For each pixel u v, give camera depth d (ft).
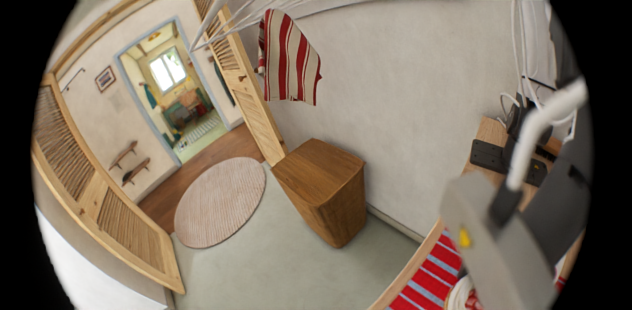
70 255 1.035
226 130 10.047
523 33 0.340
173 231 5.246
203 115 14.351
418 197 2.624
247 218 4.934
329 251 3.717
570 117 0.182
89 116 4.394
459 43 1.066
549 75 0.318
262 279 3.539
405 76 1.710
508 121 0.676
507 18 0.587
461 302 0.371
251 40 3.579
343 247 3.701
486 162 0.851
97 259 1.699
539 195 0.199
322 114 3.365
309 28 2.242
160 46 10.728
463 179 0.248
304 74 1.856
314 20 2.082
